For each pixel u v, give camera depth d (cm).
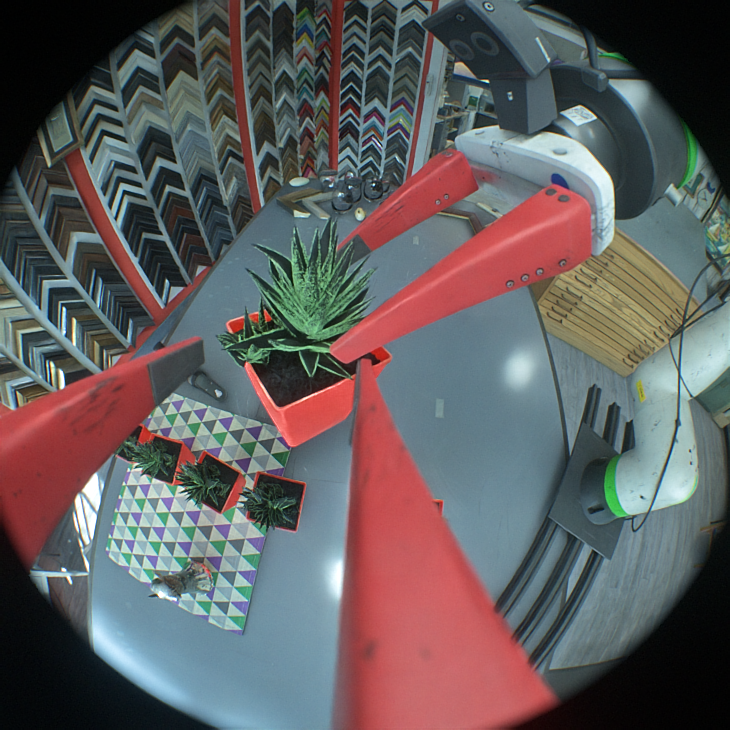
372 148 212.5
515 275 8.7
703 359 20.1
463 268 8.6
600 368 169.2
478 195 314.3
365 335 10.8
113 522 33.2
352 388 16.5
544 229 7.0
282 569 35.6
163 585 22.1
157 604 26.7
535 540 38.3
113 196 79.0
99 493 97.7
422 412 53.0
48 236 55.3
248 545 36.8
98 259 88.1
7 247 34.1
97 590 23.1
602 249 7.6
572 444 135.3
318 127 189.3
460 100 424.9
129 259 109.6
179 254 140.0
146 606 25.6
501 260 8.2
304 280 11.4
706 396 139.5
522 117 7.2
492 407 54.2
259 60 94.7
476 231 88.9
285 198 94.3
